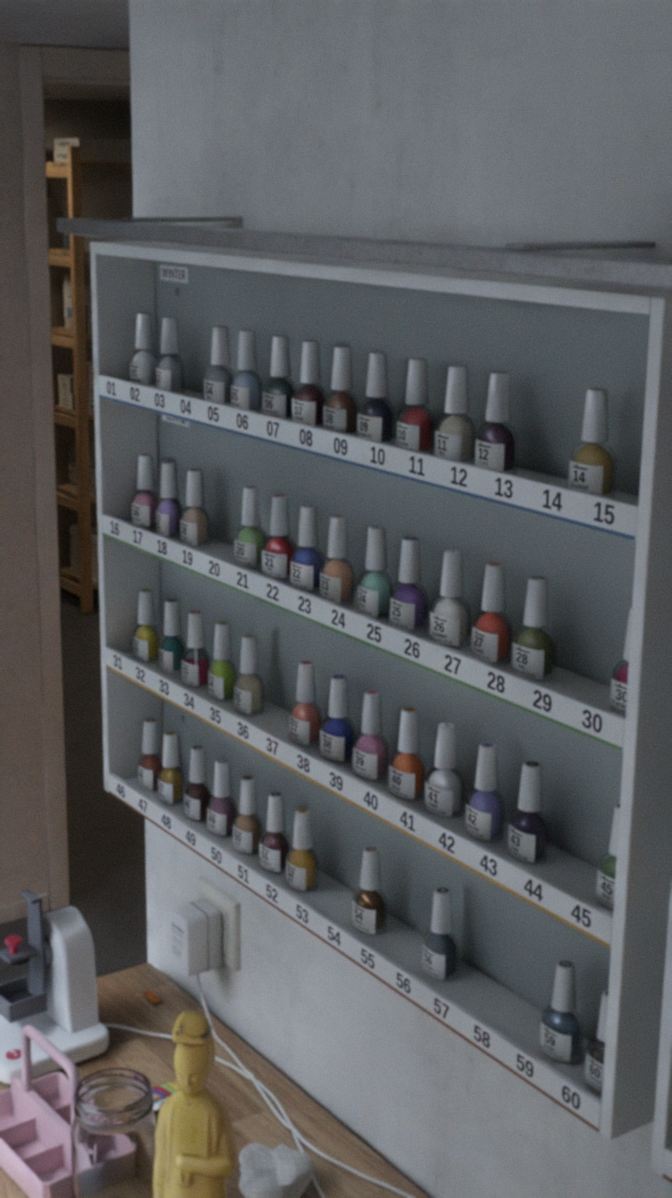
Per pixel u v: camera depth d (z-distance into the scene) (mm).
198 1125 1328
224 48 1555
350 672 1509
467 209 1290
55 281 6610
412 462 1267
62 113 6470
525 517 1272
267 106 1508
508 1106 1409
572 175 1187
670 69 1096
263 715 1598
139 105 1708
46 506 3739
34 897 1709
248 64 1525
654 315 1033
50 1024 1751
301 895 1546
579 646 1241
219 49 1563
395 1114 1562
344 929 1452
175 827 1697
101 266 1677
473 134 1272
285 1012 1714
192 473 1631
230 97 1559
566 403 1216
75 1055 1710
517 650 1231
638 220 1139
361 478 1451
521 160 1230
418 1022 1507
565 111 1184
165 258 1549
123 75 3615
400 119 1346
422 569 1394
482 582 1328
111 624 1777
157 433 1758
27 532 3741
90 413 6454
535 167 1219
